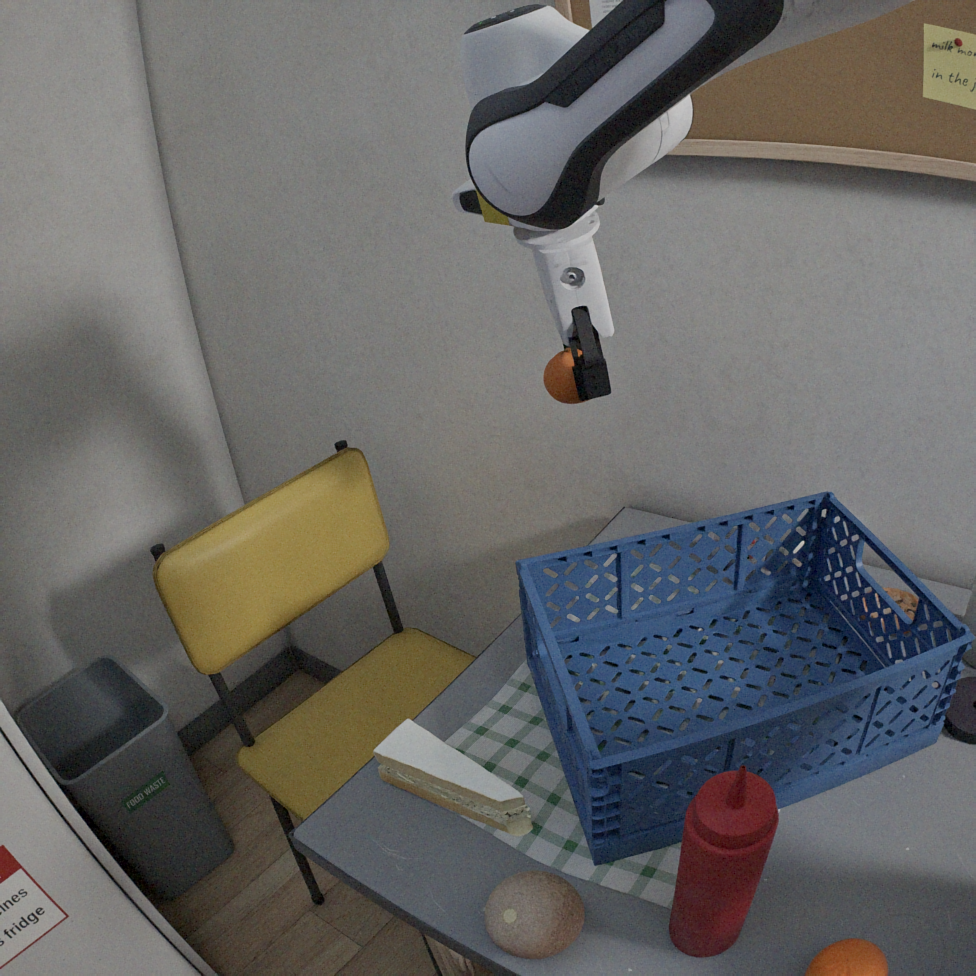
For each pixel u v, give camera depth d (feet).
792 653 2.237
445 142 2.941
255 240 3.963
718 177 2.342
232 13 3.263
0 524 3.823
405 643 3.931
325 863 1.835
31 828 2.187
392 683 3.650
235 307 4.356
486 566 4.017
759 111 2.100
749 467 2.796
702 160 2.347
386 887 1.730
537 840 1.814
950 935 1.251
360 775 2.095
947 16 1.544
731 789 1.180
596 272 2.002
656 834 1.688
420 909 1.660
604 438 3.169
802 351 2.450
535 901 1.423
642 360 2.882
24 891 2.151
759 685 2.143
